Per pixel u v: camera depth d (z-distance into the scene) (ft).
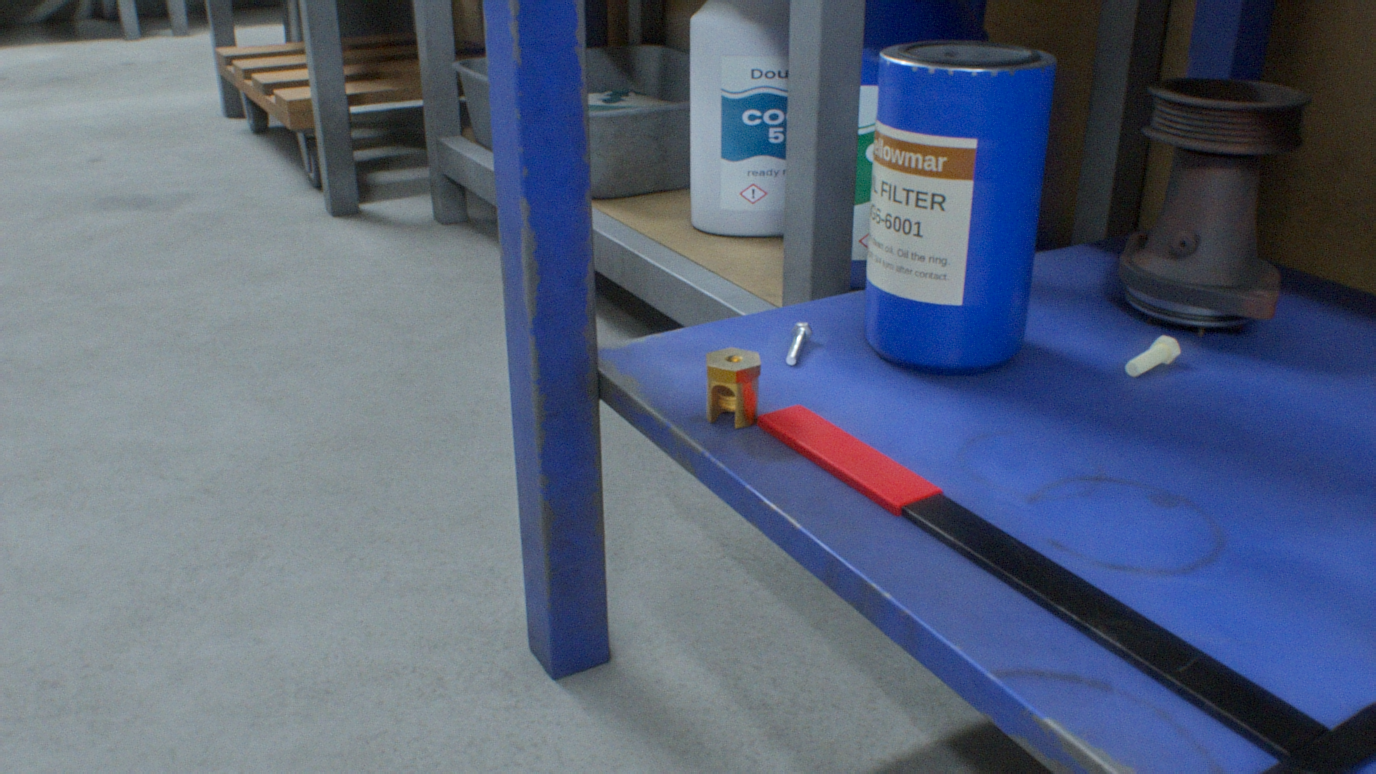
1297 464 1.878
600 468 2.291
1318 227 2.953
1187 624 1.490
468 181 4.958
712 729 2.292
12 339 4.130
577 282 2.120
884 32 3.130
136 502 3.089
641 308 4.392
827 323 2.440
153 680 2.422
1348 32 2.779
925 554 1.642
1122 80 3.213
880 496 1.757
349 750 2.236
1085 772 1.286
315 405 3.631
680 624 2.604
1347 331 2.400
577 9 1.937
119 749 2.233
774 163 3.752
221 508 3.062
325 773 2.179
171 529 2.966
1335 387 2.148
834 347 2.323
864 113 3.184
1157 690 1.373
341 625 2.600
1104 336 2.374
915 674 2.444
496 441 3.409
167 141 6.969
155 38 10.916
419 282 4.661
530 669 2.461
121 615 2.630
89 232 5.298
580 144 2.026
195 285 4.639
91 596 2.696
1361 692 1.365
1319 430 1.988
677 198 4.295
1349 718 1.300
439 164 5.248
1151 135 2.289
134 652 2.507
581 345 2.171
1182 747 1.284
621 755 2.226
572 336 2.154
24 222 5.451
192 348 4.050
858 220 3.306
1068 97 3.568
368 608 2.658
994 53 2.098
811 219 2.838
